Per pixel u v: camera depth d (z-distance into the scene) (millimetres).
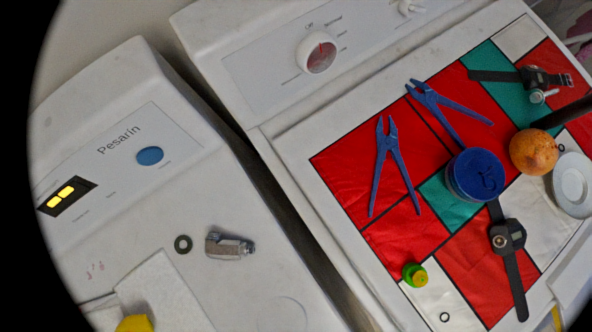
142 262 366
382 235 385
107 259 365
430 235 388
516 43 500
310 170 407
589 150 443
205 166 416
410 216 395
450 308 360
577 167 417
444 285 369
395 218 393
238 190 408
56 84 377
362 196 399
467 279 372
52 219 300
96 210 347
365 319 696
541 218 403
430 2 474
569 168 417
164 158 365
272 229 395
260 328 355
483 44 492
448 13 542
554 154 377
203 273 371
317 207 393
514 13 524
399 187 406
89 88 269
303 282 376
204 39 293
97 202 339
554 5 938
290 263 383
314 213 405
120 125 284
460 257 381
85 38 358
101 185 324
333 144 420
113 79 274
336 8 356
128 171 339
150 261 368
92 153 284
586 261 377
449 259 379
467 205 404
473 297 365
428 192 406
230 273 374
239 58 323
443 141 431
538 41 506
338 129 428
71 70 381
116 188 345
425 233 389
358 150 419
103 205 350
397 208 397
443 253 382
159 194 399
